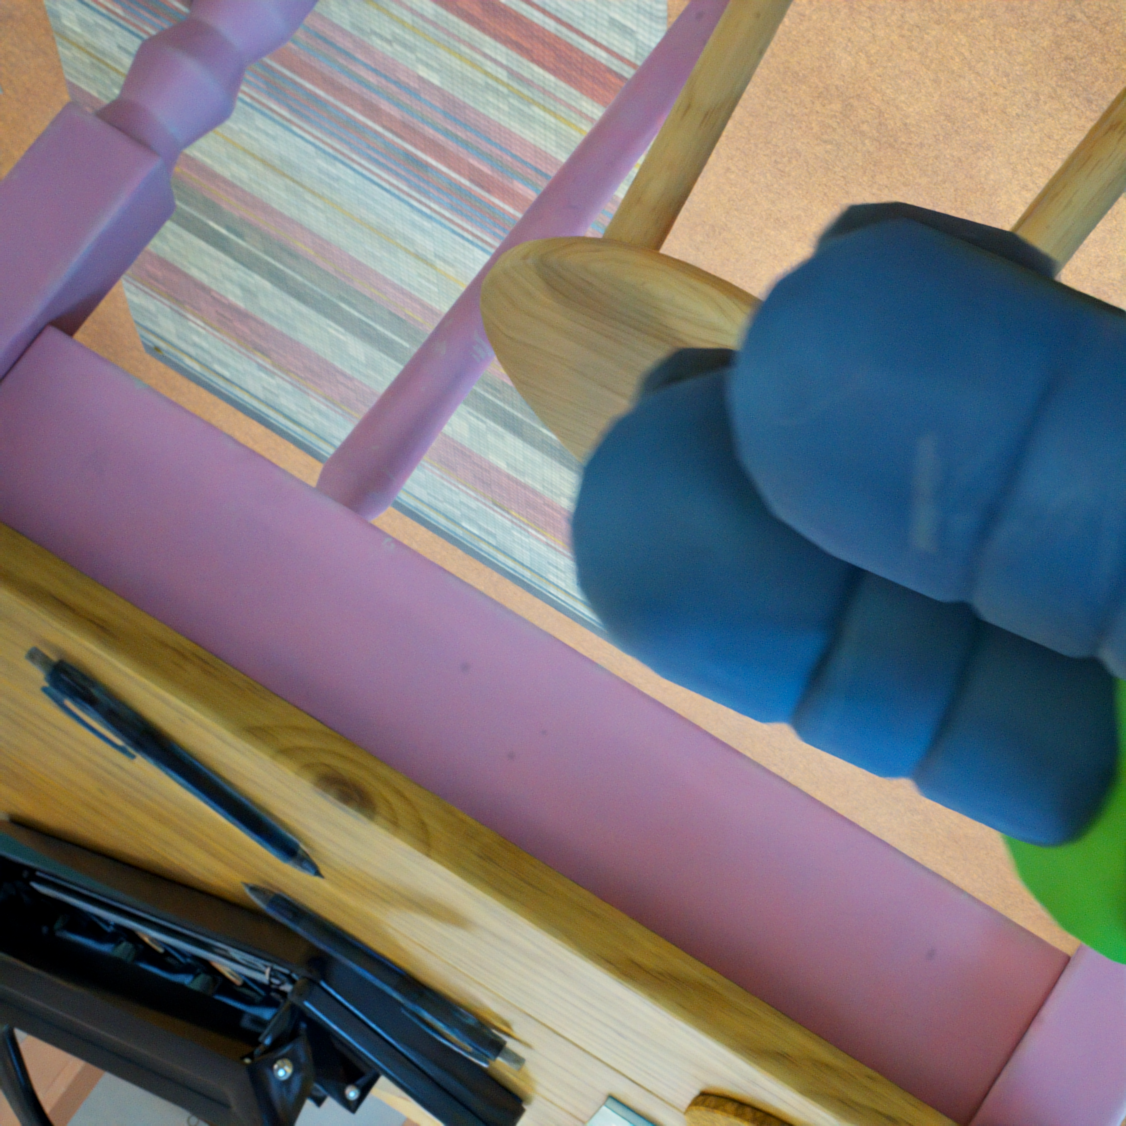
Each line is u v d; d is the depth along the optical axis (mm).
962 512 124
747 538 137
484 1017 1386
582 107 2468
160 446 1278
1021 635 129
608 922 1177
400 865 1215
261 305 3286
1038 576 124
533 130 2553
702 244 2567
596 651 3661
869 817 3609
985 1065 1218
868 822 3627
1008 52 2057
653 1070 1274
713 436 138
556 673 1259
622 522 138
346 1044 1447
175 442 1279
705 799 1246
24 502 1264
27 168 1300
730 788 1248
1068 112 2077
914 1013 1223
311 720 1195
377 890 1282
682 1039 1193
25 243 1288
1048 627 126
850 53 2173
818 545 129
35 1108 1663
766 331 126
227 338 3440
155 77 1324
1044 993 1230
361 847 1228
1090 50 2000
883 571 128
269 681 1247
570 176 1917
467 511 3478
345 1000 1442
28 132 3254
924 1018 1223
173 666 1197
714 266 2589
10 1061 1656
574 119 2494
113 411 1281
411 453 1852
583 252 1469
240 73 1346
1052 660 138
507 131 2583
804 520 127
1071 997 1216
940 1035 1221
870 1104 1161
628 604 139
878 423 123
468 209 2765
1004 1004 1227
